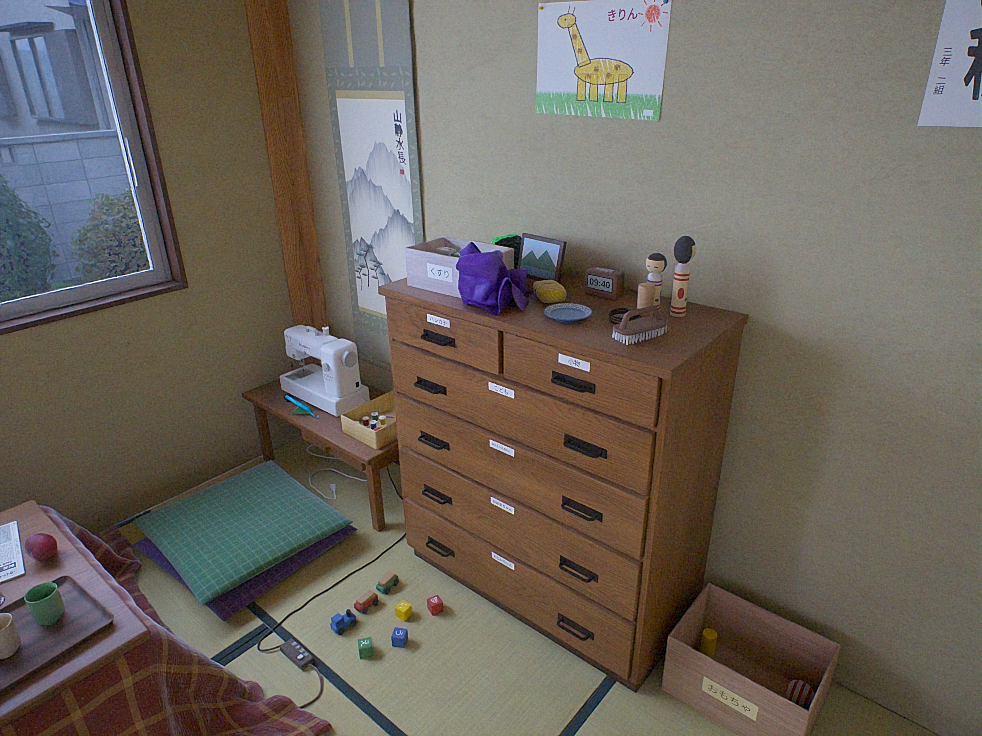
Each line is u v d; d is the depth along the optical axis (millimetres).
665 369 1337
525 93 1831
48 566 1711
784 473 1699
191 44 2246
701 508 1766
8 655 1439
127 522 2499
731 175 1537
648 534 1536
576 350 1472
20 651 1453
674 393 1392
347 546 2354
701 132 1550
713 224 1604
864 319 1452
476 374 1724
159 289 2375
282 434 2977
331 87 2335
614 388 1442
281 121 2561
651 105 1604
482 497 1882
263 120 2506
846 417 1548
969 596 1499
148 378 2437
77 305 2225
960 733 1620
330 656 1913
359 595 2133
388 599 2115
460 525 2000
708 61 1487
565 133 1790
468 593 2134
